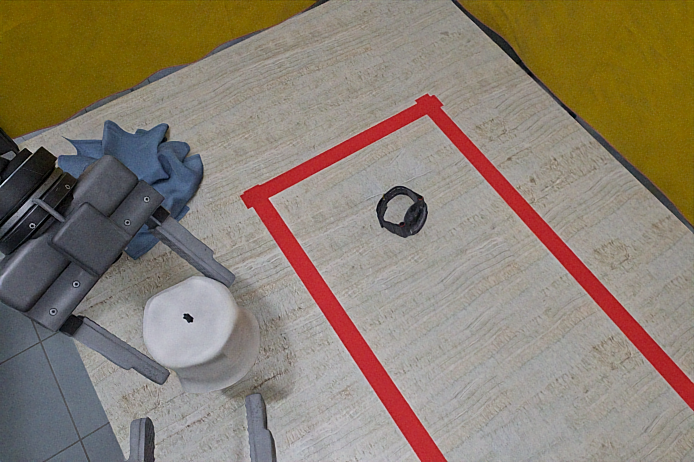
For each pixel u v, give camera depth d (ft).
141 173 2.601
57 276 1.087
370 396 2.224
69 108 2.801
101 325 2.355
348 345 2.315
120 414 2.193
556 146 2.764
